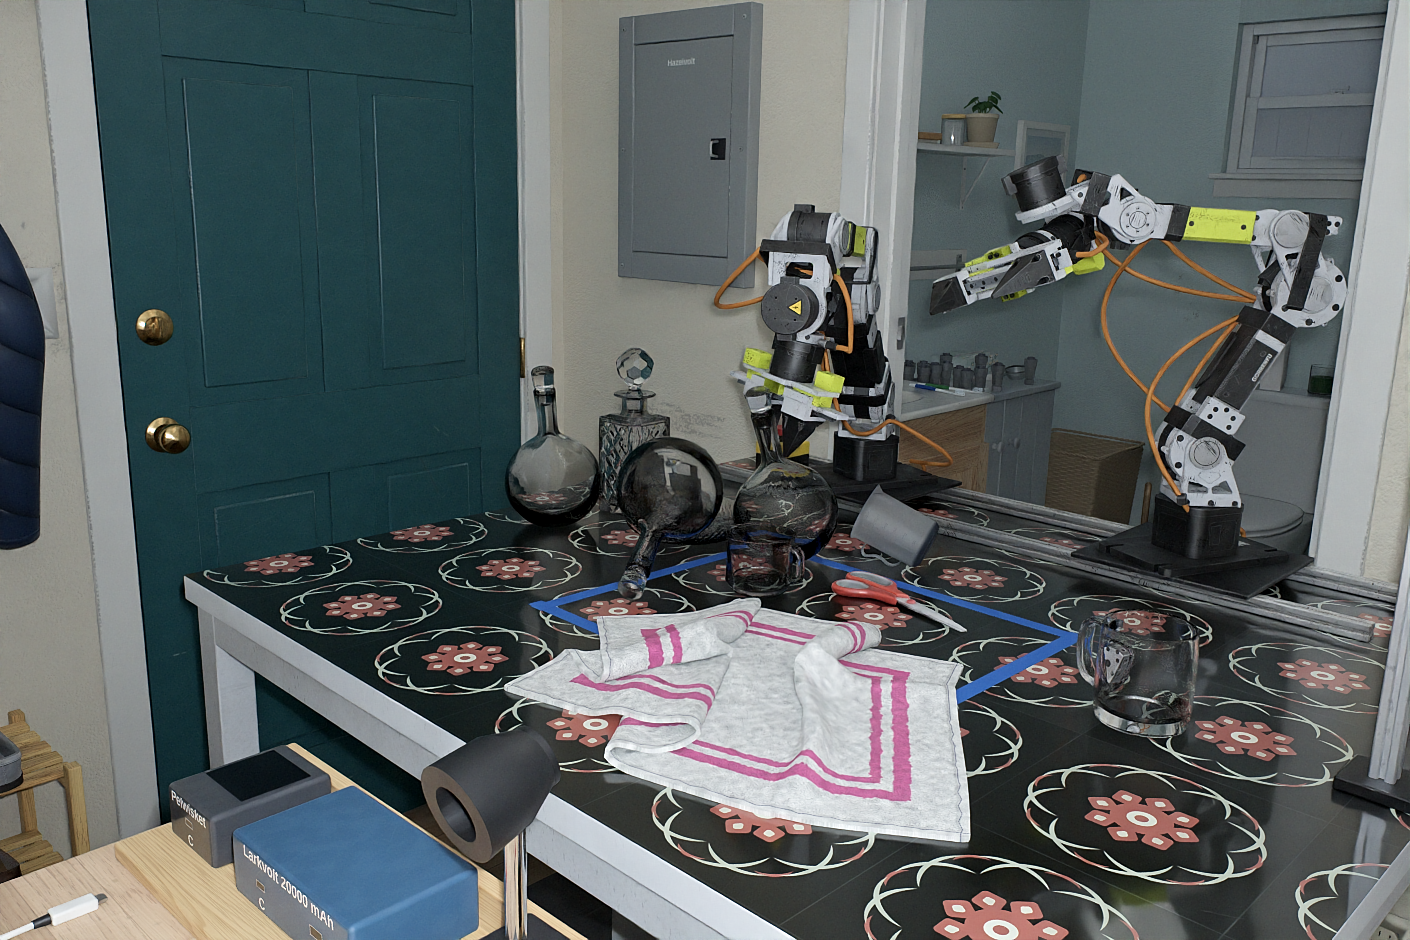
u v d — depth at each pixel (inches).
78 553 78.92
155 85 77.40
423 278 94.74
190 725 86.76
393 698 44.19
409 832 30.19
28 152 72.71
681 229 92.33
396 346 94.00
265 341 85.97
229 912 29.65
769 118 86.27
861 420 84.57
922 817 36.24
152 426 80.83
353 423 92.30
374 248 91.32
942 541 65.90
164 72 77.93
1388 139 58.73
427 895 27.70
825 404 57.49
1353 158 146.87
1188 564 57.95
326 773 33.55
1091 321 172.40
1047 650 50.28
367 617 52.39
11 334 65.45
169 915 30.25
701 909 33.00
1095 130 167.76
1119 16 163.04
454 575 58.31
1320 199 149.05
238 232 83.15
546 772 23.54
